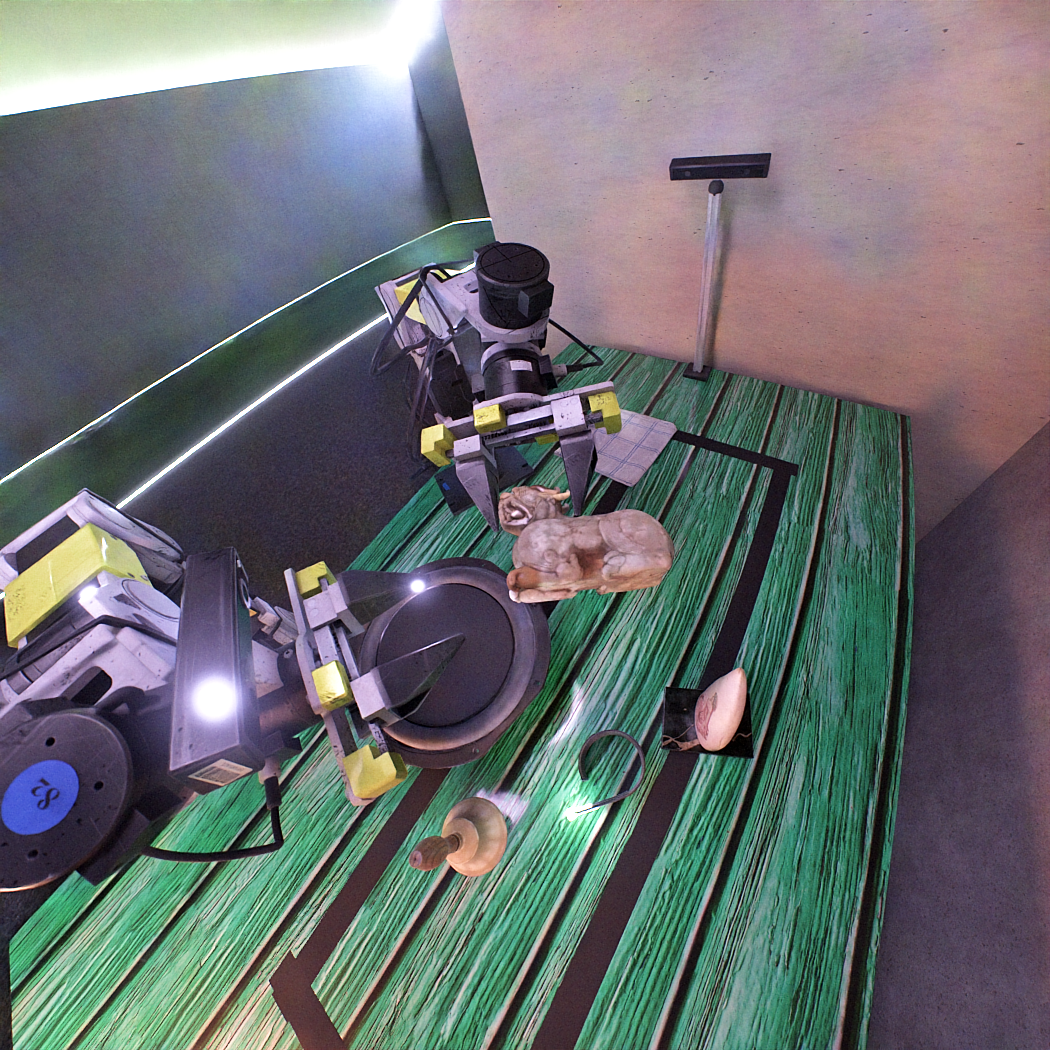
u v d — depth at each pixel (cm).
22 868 8.8
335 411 258.7
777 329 76.2
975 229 46.4
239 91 378.6
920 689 65.0
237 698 13.2
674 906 31.3
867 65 41.4
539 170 78.6
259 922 34.2
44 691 13.3
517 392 29.1
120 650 14.9
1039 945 29.0
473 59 66.7
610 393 29.4
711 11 45.5
